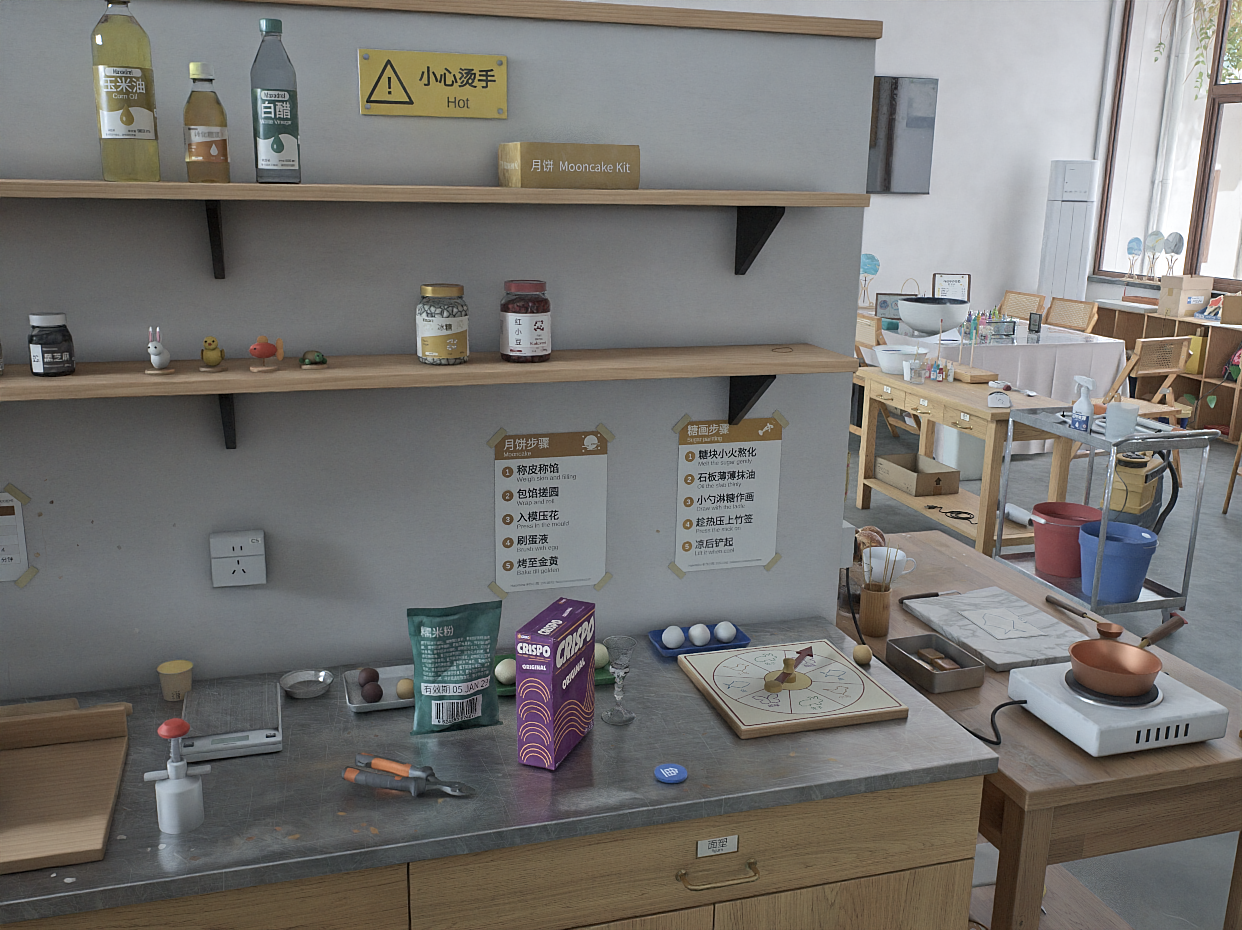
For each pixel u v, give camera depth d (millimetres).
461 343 1853
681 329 2101
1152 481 5830
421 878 1562
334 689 1966
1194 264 8727
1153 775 1905
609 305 2050
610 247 2024
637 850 1653
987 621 2483
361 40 1825
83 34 1711
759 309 2136
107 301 1808
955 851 1829
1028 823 1883
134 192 1600
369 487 2002
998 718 2083
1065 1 9148
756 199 1870
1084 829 1946
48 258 1769
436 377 1787
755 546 2253
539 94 1925
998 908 1963
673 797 1646
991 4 8969
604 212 2006
